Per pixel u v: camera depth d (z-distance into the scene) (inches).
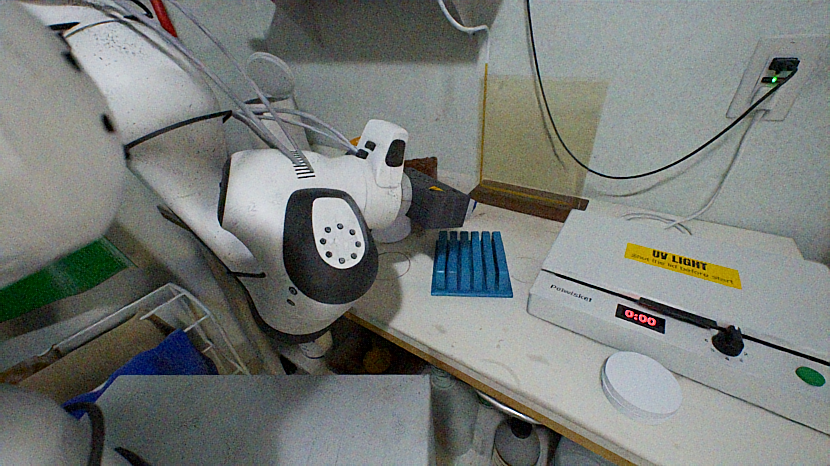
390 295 18.79
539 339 15.72
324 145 43.86
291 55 39.07
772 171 20.69
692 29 19.58
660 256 16.83
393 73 32.49
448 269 18.33
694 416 12.42
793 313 13.38
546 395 13.40
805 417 11.62
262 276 11.48
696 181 23.12
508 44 25.49
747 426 12.04
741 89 19.53
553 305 15.61
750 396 12.36
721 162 21.85
